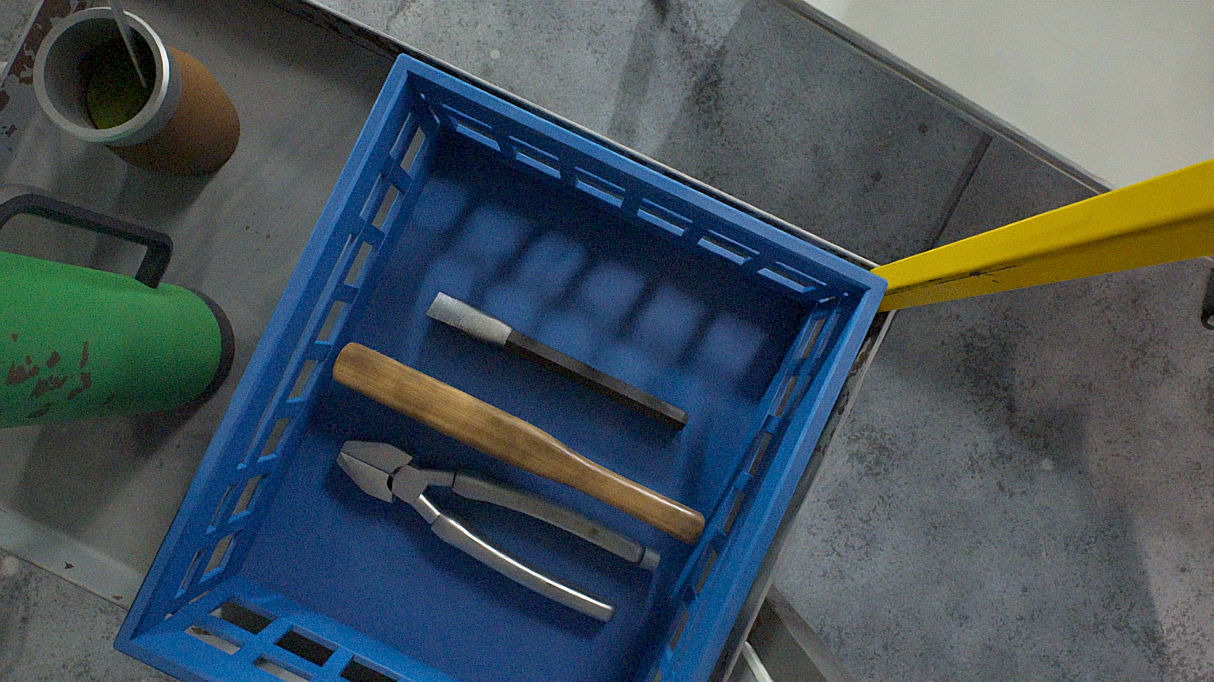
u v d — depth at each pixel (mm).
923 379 1305
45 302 327
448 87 377
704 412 495
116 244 505
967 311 1309
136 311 395
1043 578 1292
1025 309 1309
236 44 510
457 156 501
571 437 494
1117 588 1291
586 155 377
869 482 1298
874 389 1304
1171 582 1292
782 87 1324
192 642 387
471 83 480
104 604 1290
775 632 853
